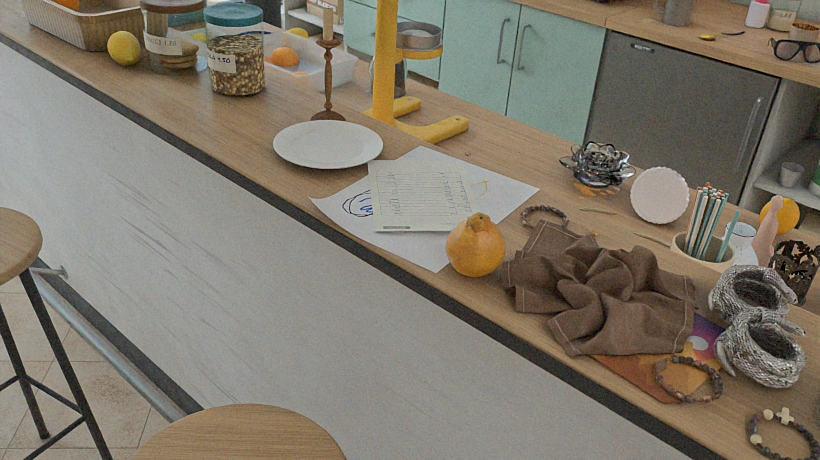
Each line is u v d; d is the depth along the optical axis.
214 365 1.790
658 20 2.475
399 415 1.309
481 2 2.813
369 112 1.598
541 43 2.697
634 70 2.489
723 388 0.741
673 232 1.290
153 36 1.324
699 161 2.448
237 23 1.224
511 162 1.484
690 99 2.393
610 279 0.828
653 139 2.533
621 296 0.820
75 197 2.022
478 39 2.886
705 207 0.994
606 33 2.517
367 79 1.828
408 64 3.192
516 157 1.505
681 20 2.416
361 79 1.825
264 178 1.051
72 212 2.082
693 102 2.389
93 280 2.171
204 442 1.032
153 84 1.322
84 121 1.791
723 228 1.314
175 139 1.164
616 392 0.732
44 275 2.486
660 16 2.520
